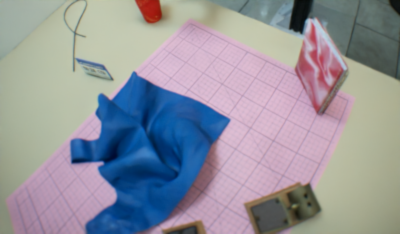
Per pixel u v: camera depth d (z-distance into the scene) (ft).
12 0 1.884
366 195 0.992
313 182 1.103
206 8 2.200
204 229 0.960
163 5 2.279
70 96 1.626
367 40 4.802
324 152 1.223
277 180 1.149
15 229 0.975
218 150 1.317
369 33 4.934
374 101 1.402
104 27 2.138
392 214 0.917
